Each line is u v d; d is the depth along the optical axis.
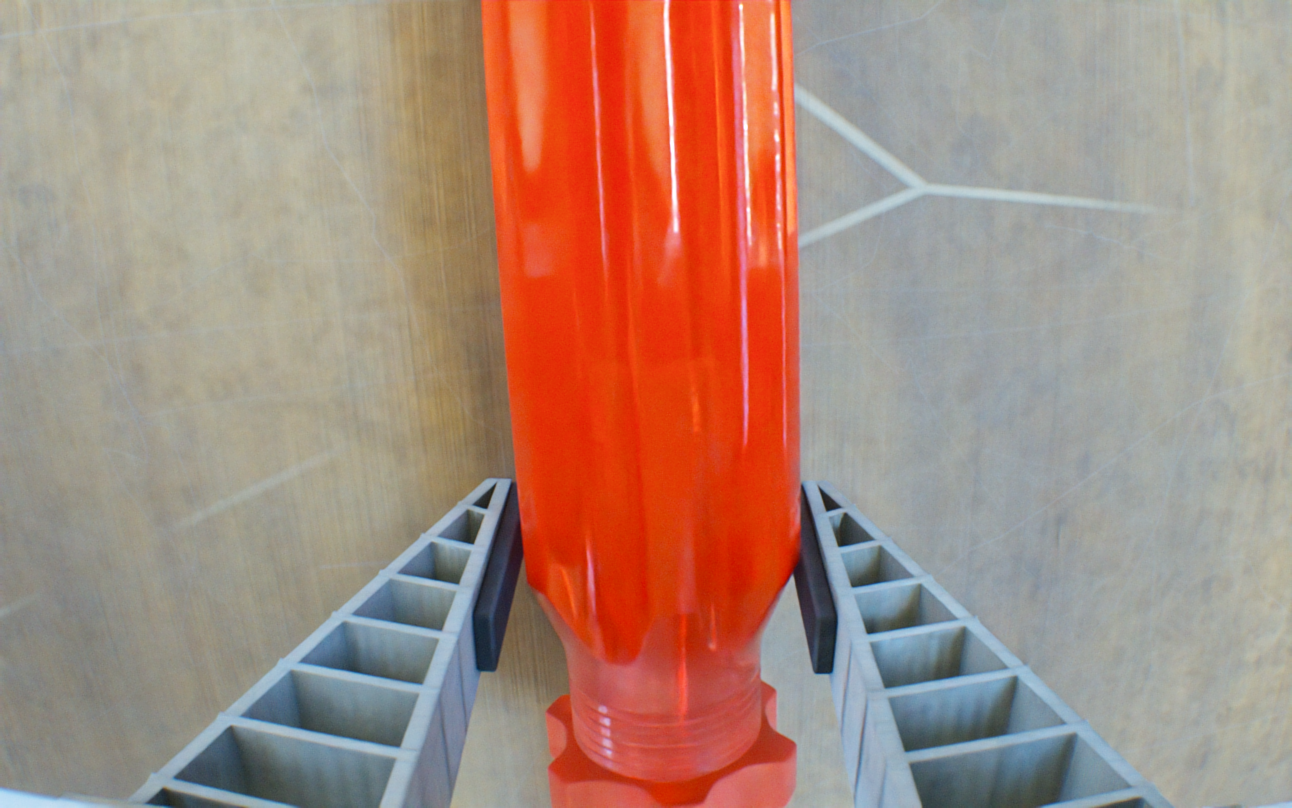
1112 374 0.145
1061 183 0.135
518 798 0.158
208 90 0.121
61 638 0.143
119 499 0.137
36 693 0.145
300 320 0.131
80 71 0.118
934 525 0.150
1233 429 0.150
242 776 0.086
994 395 0.144
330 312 0.131
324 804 0.085
